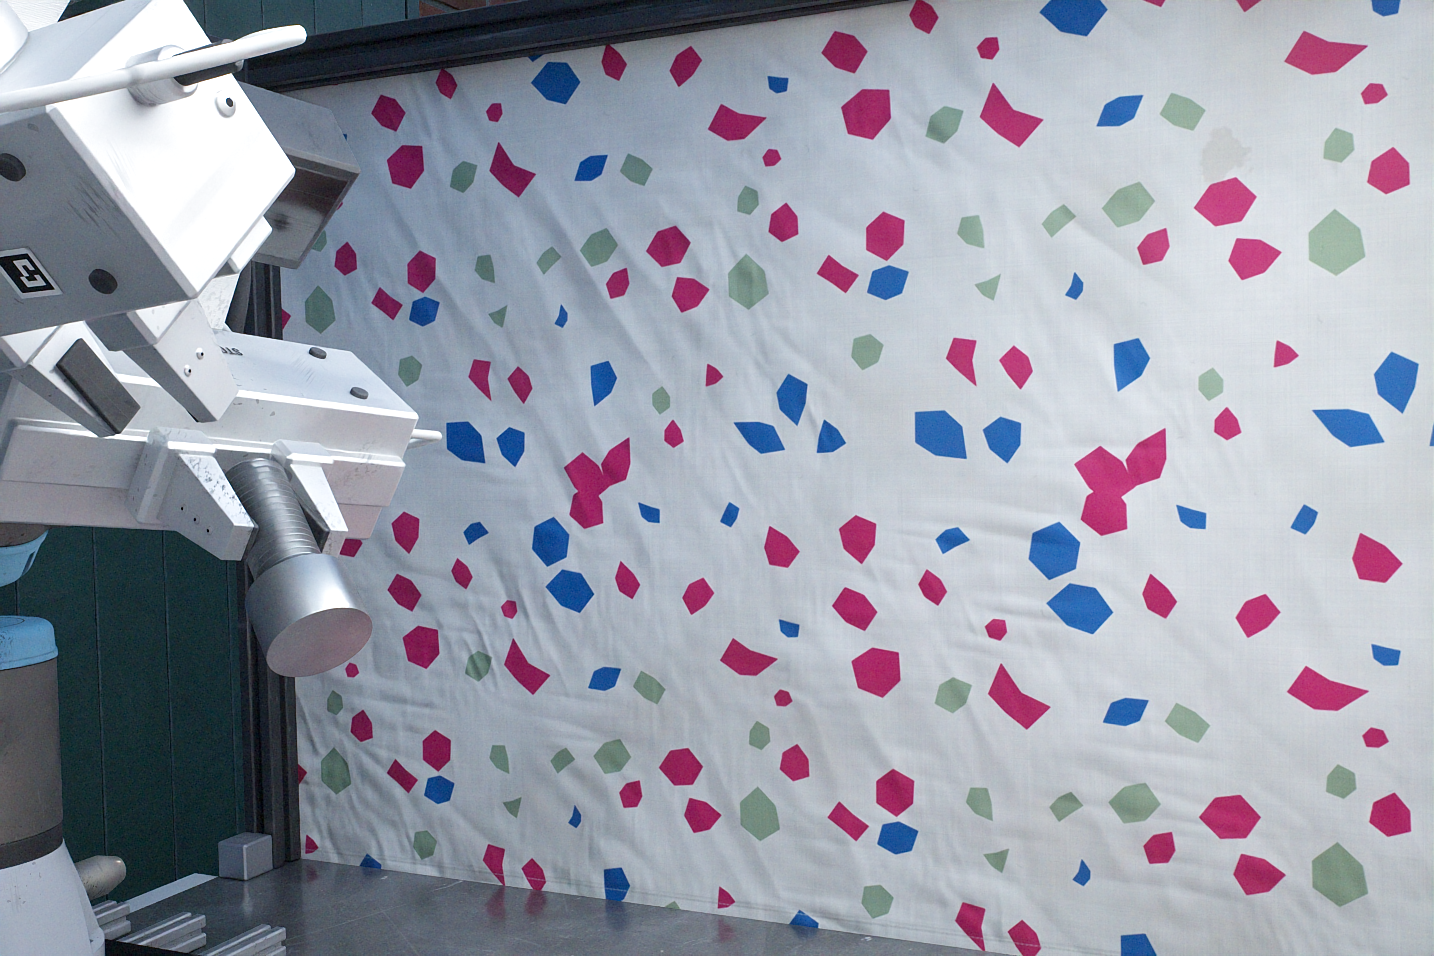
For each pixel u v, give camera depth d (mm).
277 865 1095
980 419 880
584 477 998
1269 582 815
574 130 988
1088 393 852
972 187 875
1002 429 874
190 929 924
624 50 969
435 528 1052
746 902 962
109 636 1788
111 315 345
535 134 1001
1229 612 825
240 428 444
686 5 916
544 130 998
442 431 1046
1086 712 862
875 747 919
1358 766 801
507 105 1009
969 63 872
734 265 943
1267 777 821
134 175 302
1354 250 789
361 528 496
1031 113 858
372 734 1086
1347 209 789
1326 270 795
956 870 900
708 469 958
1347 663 801
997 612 881
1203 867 838
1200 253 822
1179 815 842
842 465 919
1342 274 792
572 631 1008
